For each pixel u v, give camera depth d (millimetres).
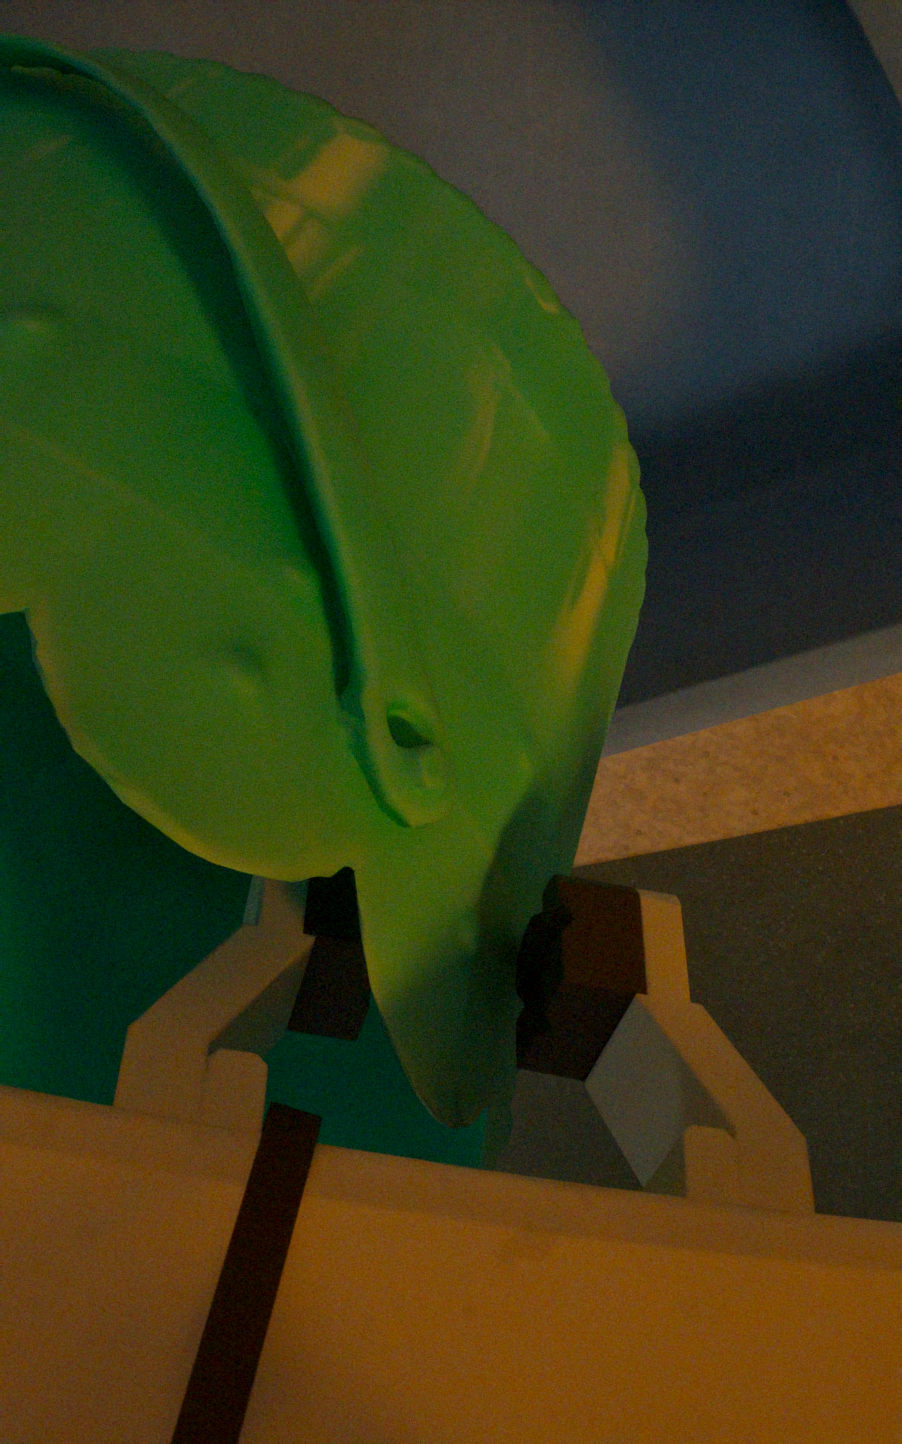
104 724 146
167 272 188
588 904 180
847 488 430
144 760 147
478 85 421
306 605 170
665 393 445
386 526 177
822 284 412
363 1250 132
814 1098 1708
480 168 433
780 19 381
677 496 460
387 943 163
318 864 156
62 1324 119
